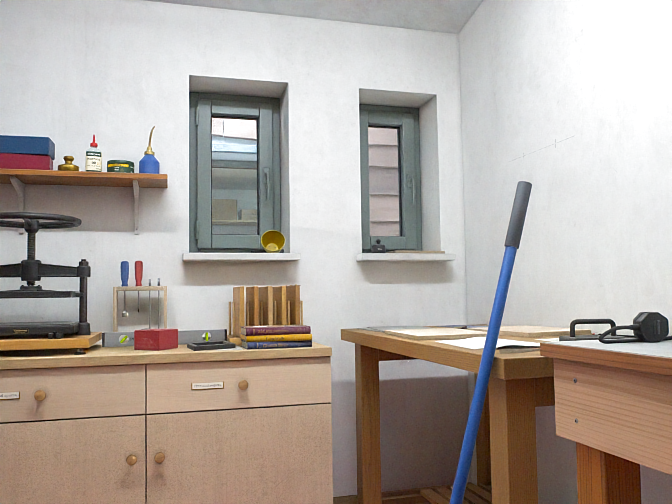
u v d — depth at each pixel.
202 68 2.552
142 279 2.436
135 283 2.428
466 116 2.808
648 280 1.738
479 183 2.691
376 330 2.261
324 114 2.683
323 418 2.061
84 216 2.392
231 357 1.980
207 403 1.962
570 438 0.996
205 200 2.698
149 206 2.460
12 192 2.327
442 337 1.795
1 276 2.026
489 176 2.607
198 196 2.691
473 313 2.742
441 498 2.306
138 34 2.490
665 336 1.012
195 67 2.545
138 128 2.468
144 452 1.902
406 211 2.952
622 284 1.839
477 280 2.707
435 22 2.783
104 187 2.419
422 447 2.709
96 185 2.390
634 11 1.788
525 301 2.342
